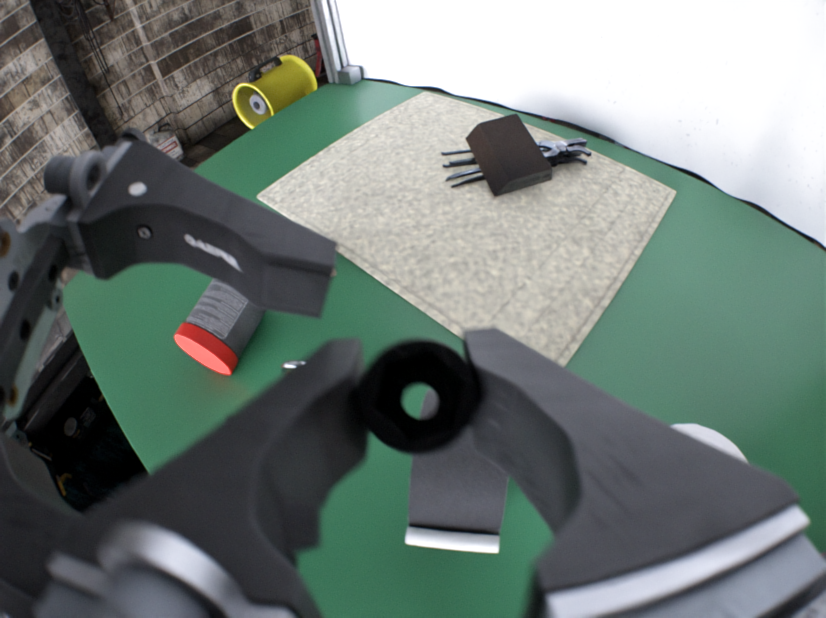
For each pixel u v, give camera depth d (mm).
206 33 2043
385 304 457
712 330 388
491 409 88
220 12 2026
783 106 363
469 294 448
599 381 374
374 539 309
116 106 1884
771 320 381
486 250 485
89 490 1621
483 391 89
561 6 497
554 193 539
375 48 791
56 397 1389
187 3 1797
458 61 695
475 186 561
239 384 412
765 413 318
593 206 517
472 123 674
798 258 432
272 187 618
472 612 263
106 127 1858
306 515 67
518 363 87
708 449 50
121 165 98
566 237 487
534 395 74
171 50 1913
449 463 237
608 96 576
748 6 306
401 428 102
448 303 444
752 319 387
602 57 529
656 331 398
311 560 299
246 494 53
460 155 613
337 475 88
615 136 619
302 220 556
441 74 758
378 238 516
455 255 485
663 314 409
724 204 511
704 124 489
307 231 109
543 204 527
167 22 1771
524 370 84
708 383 352
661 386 360
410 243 504
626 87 538
